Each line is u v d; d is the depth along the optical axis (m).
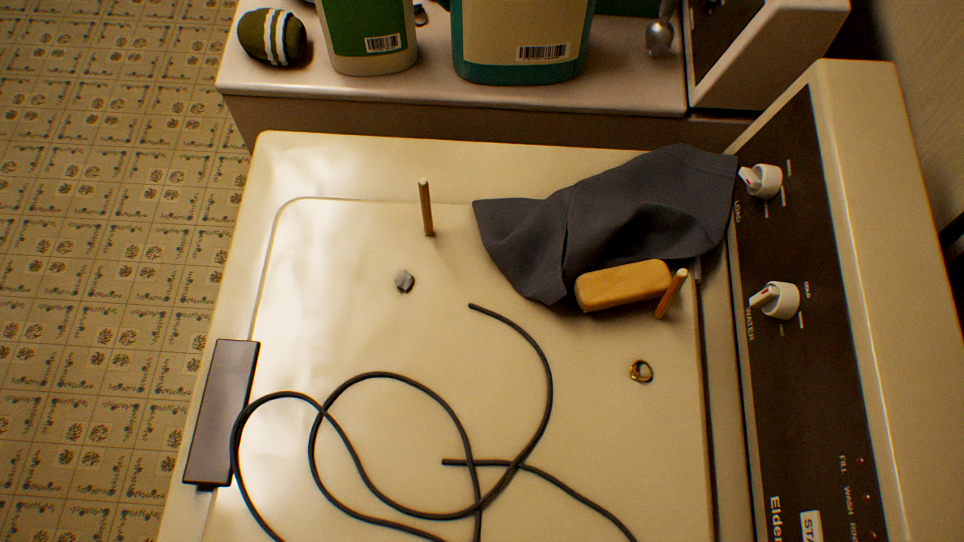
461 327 0.725
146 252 1.826
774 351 0.675
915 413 0.538
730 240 0.786
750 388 0.704
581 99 0.880
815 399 0.610
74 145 1.975
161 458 1.596
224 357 0.706
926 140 0.843
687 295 0.740
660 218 0.749
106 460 1.594
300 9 0.947
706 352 0.734
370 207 0.788
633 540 0.631
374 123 0.941
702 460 0.666
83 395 1.660
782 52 0.780
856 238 0.605
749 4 0.776
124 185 1.916
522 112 0.901
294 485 0.656
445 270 0.754
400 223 0.779
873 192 0.625
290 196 0.818
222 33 2.157
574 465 0.664
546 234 0.751
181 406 1.648
